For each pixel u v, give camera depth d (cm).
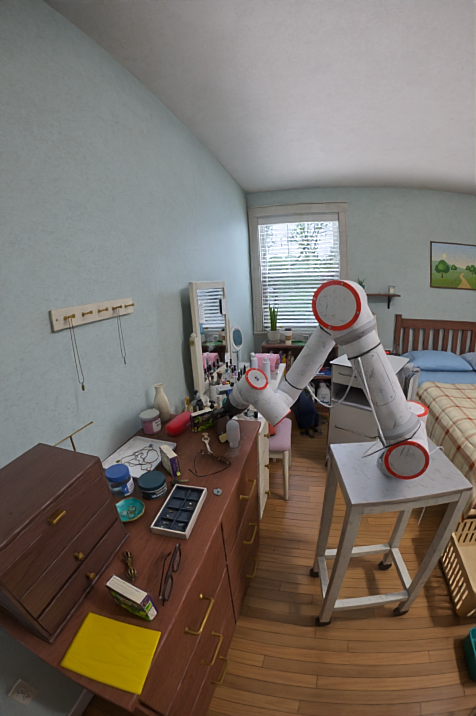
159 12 50.7
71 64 53.6
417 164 174.7
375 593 104.3
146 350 118.7
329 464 98.9
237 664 79.8
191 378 164.8
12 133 45.7
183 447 97.7
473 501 103.1
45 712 40.1
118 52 66.9
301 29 61.5
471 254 233.8
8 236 53.0
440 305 260.9
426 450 58.1
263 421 134.6
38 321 65.4
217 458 90.5
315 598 108.0
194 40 67.3
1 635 40.4
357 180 230.9
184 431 109.0
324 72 86.9
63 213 68.8
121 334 101.7
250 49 74.3
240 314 269.0
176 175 132.6
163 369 133.3
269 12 53.9
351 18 52.3
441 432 156.2
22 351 60.9
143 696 28.2
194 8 51.0
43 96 49.8
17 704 33.8
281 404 86.4
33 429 64.1
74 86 58.4
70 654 29.3
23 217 56.1
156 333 126.2
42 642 30.2
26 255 59.2
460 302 252.9
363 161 185.7
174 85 95.5
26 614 28.3
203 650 55.3
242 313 276.3
